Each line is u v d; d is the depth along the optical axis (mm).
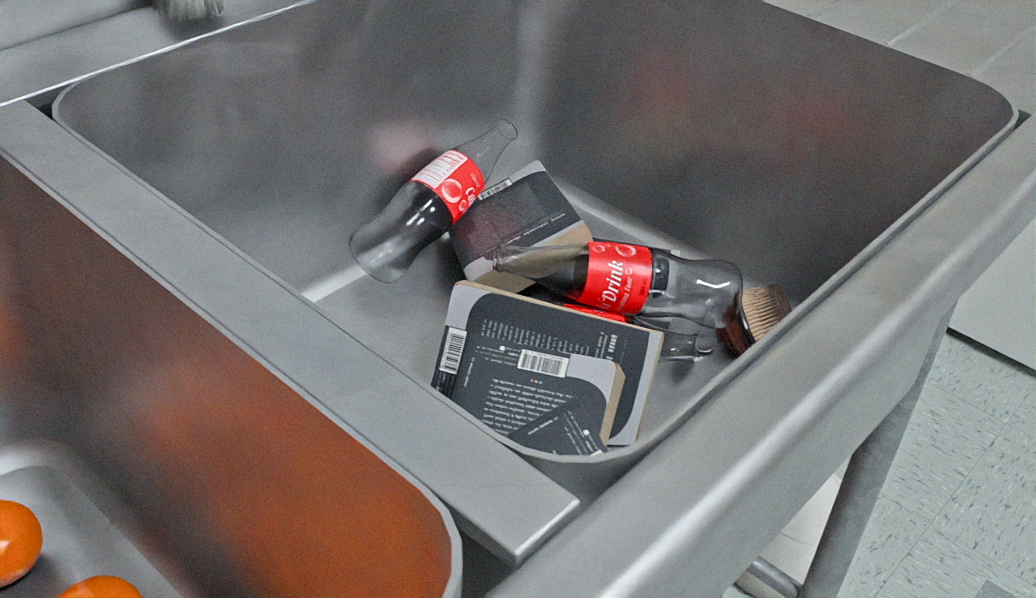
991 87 751
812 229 920
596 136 1052
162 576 705
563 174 1105
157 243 550
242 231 864
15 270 683
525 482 432
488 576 512
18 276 685
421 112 964
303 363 483
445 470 436
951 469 1678
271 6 796
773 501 678
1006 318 1834
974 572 1516
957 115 782
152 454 659
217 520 627
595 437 679
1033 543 1563
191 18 757
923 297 550
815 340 514
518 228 929
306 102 852
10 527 678
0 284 694
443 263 1009
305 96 848
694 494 432
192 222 568
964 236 593
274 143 846
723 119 935
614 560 403
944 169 808
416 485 430
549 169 1111
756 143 921
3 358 734
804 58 852
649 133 1002
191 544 686
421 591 469
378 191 969
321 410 461
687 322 957
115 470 737
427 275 993
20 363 738
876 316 531
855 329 522
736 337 896
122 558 720
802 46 848
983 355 1908
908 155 825
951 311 925
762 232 959
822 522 1344
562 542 410
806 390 485
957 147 792
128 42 737
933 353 954
